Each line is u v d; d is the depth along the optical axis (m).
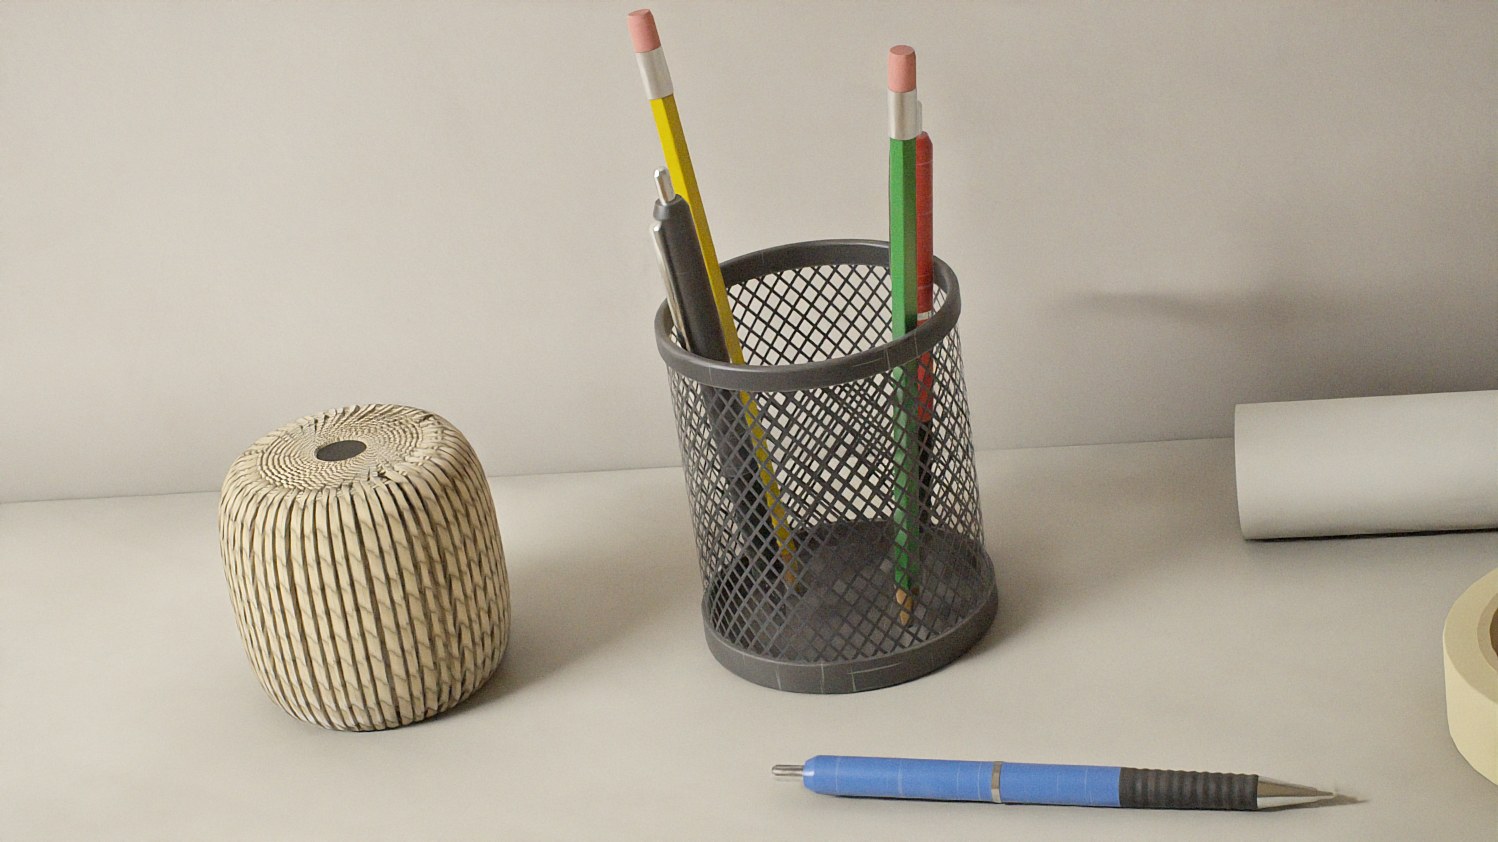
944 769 0.871
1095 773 0.860
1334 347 1.017
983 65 0.995
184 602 1.033
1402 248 1.000
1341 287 1.009
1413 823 0.839
